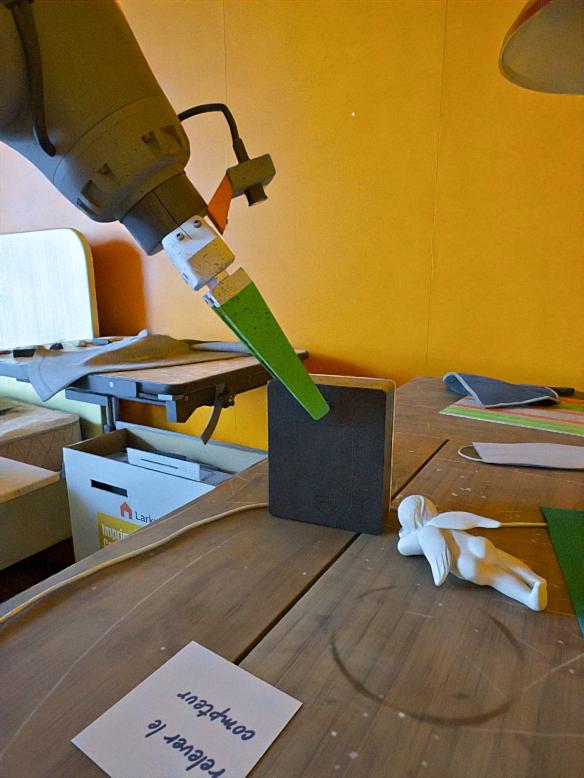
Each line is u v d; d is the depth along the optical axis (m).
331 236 1.137
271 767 0.210
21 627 0.296
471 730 0.226
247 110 1.185
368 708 0.238
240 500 0.465
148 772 0.207
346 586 0.333
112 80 0.309
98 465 1.187
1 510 1.337
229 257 0.328
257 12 1.125
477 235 0.980
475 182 0.963
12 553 1.377
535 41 0.325
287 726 0.229
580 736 0.223
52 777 0.206
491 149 0.938
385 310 1.105
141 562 0.363
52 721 0.232
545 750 0.217
